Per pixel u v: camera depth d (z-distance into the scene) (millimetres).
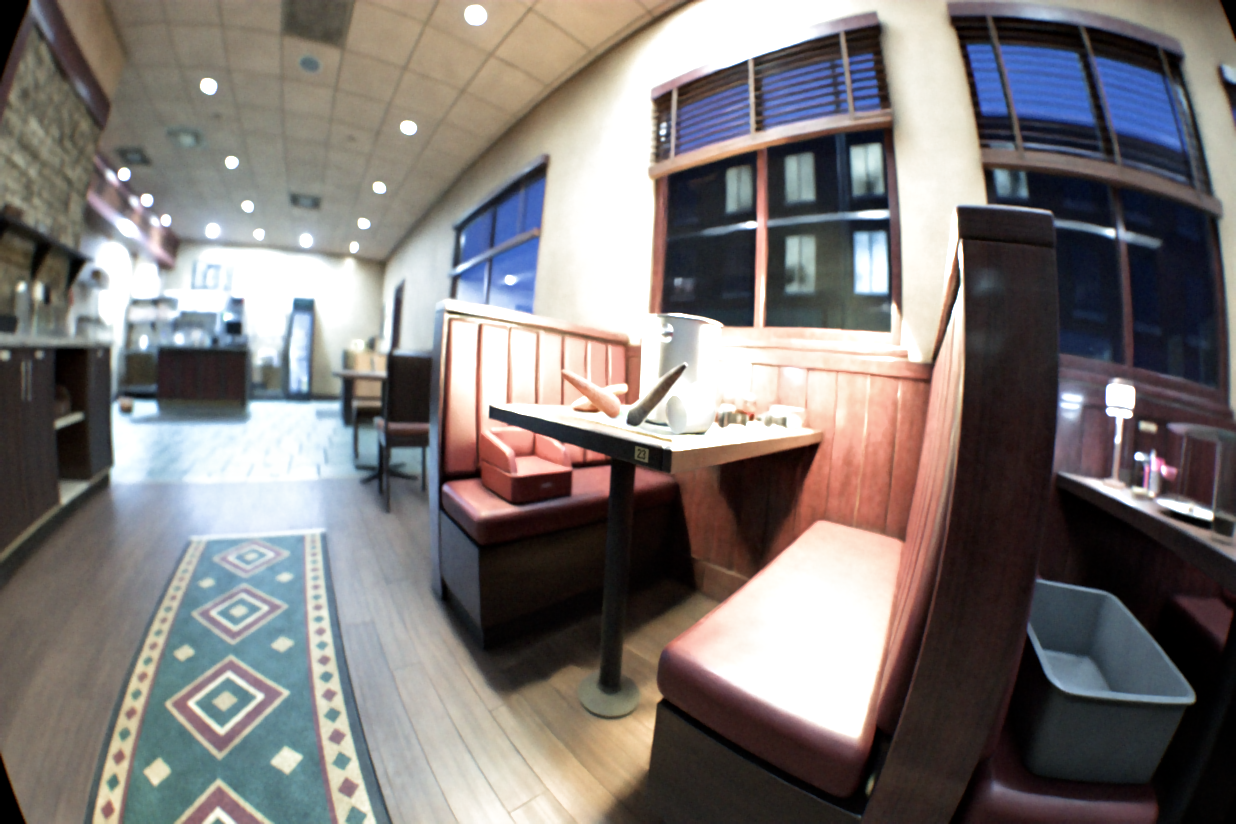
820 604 816
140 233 2457
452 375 1513
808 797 446
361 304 8078
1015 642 265
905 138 1168
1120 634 245
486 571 1249
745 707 542
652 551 1947
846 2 1250
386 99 2773
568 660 1328
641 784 844
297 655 917
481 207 3844
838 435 1449
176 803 236
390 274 7756
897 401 1269
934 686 338
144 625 539
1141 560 424
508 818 692
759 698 539
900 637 423
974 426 327
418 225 6014
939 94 1022
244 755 493
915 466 1213
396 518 2283
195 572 965
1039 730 236
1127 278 498
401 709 915
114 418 2132
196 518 1346
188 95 1433
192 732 419
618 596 1121
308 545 1616
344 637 1112
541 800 761
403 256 6779
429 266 5297
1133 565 455
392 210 5413
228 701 592
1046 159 689
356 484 2731
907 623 406
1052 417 250
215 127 2063
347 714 806
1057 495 768
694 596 1882
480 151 3954
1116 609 281
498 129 3543
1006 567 287
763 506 1693
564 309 2765
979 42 809
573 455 2014
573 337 2012
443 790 713
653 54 2151
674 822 630
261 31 1411
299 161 3375
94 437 792
